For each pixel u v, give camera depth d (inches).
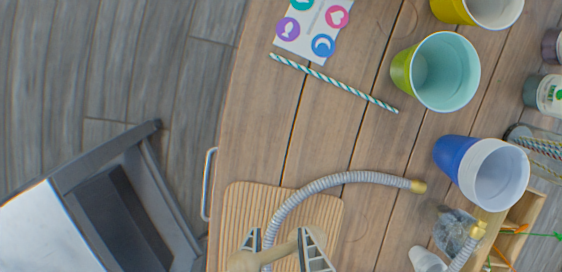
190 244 33.30
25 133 21.38
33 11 15.93
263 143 15.72
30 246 11.89
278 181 17.13
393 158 20.05
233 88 13.61
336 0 13.81
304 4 13.18
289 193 17.62
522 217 25.45
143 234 26.84
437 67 17.35
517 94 22.07
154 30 25.97
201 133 34.82
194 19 27.88
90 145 27.35
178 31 27.57
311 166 17.71
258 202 16.92
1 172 20.77
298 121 16.12
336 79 16.00
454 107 15.49
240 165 15.62
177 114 32.12
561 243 84.97
